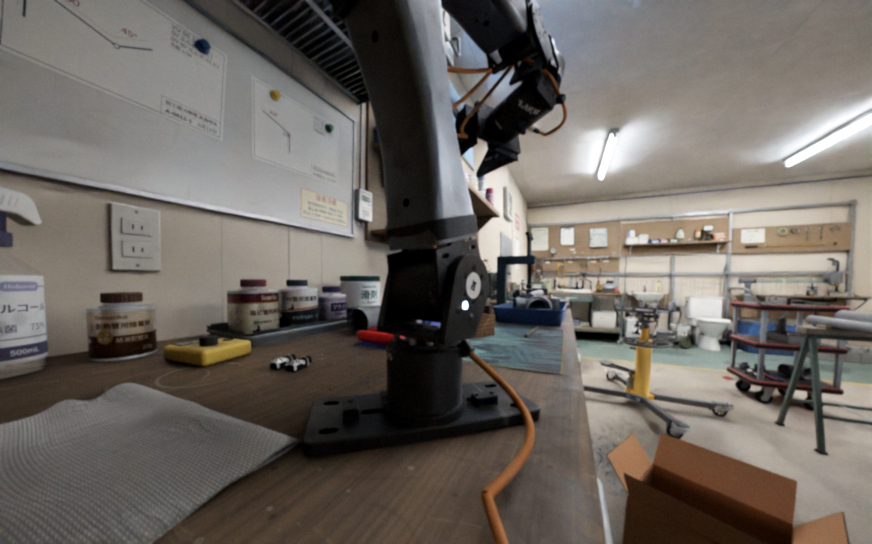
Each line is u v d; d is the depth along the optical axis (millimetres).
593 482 149
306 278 814
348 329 666
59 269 387
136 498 130
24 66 343
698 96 1991
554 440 193
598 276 4502
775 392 2115
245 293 495
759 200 3601
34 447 165
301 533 118
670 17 1379
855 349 2941
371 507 134
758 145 2665
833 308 1697
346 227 945
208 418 205
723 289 3775
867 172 3092
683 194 4022
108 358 361
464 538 116
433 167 189
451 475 159
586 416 227
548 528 120
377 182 1081
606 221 4488
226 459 162
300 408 244
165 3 476
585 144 2832
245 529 118
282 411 237
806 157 2868
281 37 686
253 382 304
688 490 914
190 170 531
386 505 136
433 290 200
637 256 4247
